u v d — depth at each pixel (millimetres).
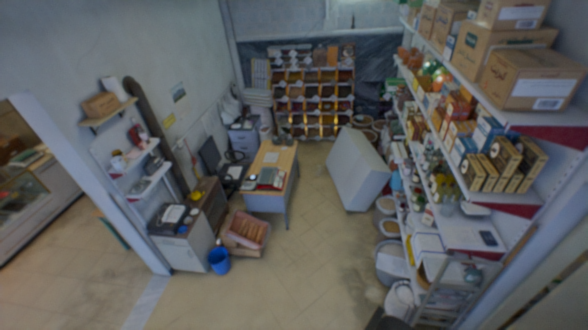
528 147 1296
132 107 2485
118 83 2160
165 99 2956
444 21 1853
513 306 1809
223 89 4416
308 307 2725
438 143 1851
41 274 3311
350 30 4130
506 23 1275
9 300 3052
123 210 2412
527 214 1384
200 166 3755
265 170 3306
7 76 1525
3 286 3211
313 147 5128
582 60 1143
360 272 2985
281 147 3917
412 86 2631
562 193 1232
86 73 2017
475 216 1820
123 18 2343
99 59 2123
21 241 3603
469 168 1437
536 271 1537
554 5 1303
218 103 4251
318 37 4276
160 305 2870
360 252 3191
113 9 2235
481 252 1645
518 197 1359
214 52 4061
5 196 3559
